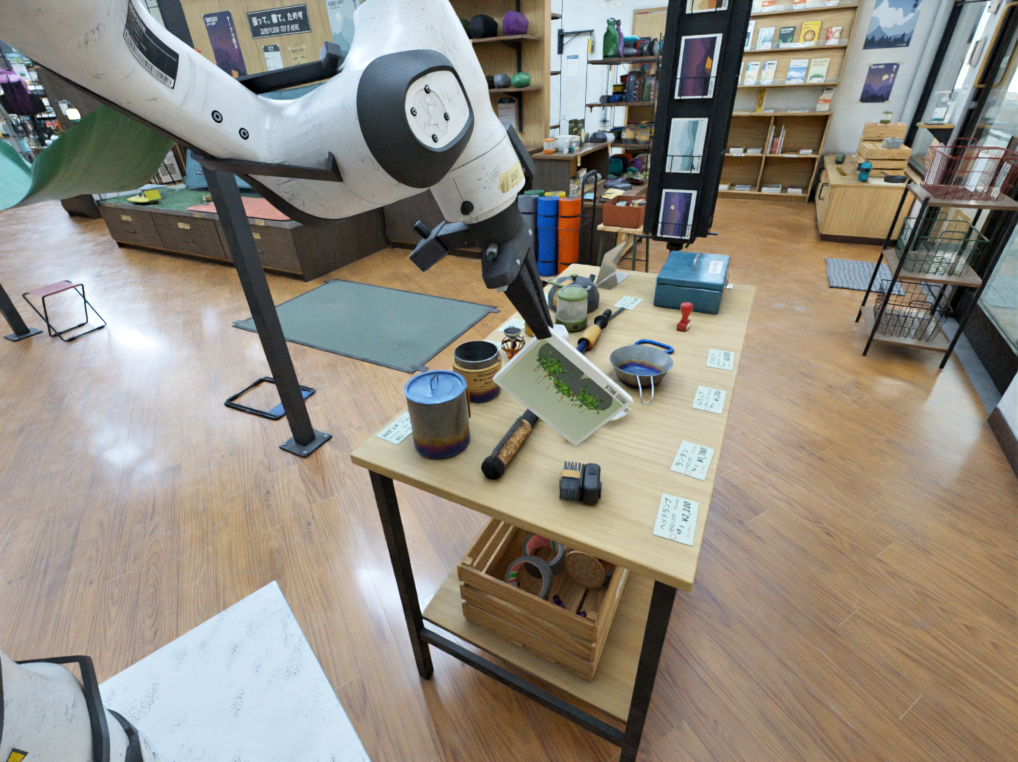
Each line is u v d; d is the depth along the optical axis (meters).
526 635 0.984
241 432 2.062
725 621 1.267
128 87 0.291
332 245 3.793
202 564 1.489
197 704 0.510
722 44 1.297
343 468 1.839
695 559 0.602
